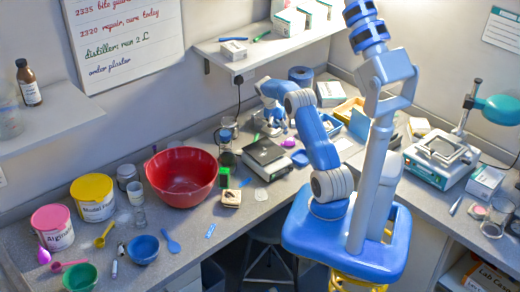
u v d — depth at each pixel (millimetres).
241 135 2343
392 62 1131
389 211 1557
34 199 1894
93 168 2025
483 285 2112
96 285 1675
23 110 1585
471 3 2054
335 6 2246
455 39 2175
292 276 2521
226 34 2139
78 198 1809
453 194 2073
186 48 2044
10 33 1534
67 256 1765
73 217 1909
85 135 1916
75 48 1695
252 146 2145
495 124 2204
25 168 1809
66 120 1551
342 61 2720
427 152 2075
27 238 1823
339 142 2322
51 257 1756
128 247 1722
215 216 1932
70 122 1544
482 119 2240
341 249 1545
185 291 1915
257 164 2090
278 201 2007
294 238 1576
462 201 2043
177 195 1823
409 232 1622
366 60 1145
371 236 1609
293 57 2571
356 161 2220
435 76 2327
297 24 2127
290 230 1599
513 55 2015
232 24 2156
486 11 2022
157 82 2028
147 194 2016
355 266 1516
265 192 2041
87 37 1706
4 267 1718
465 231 1916
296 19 2105
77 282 1670
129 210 1945
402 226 1630
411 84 1186
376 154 1268
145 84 1991
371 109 1159
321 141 1621
